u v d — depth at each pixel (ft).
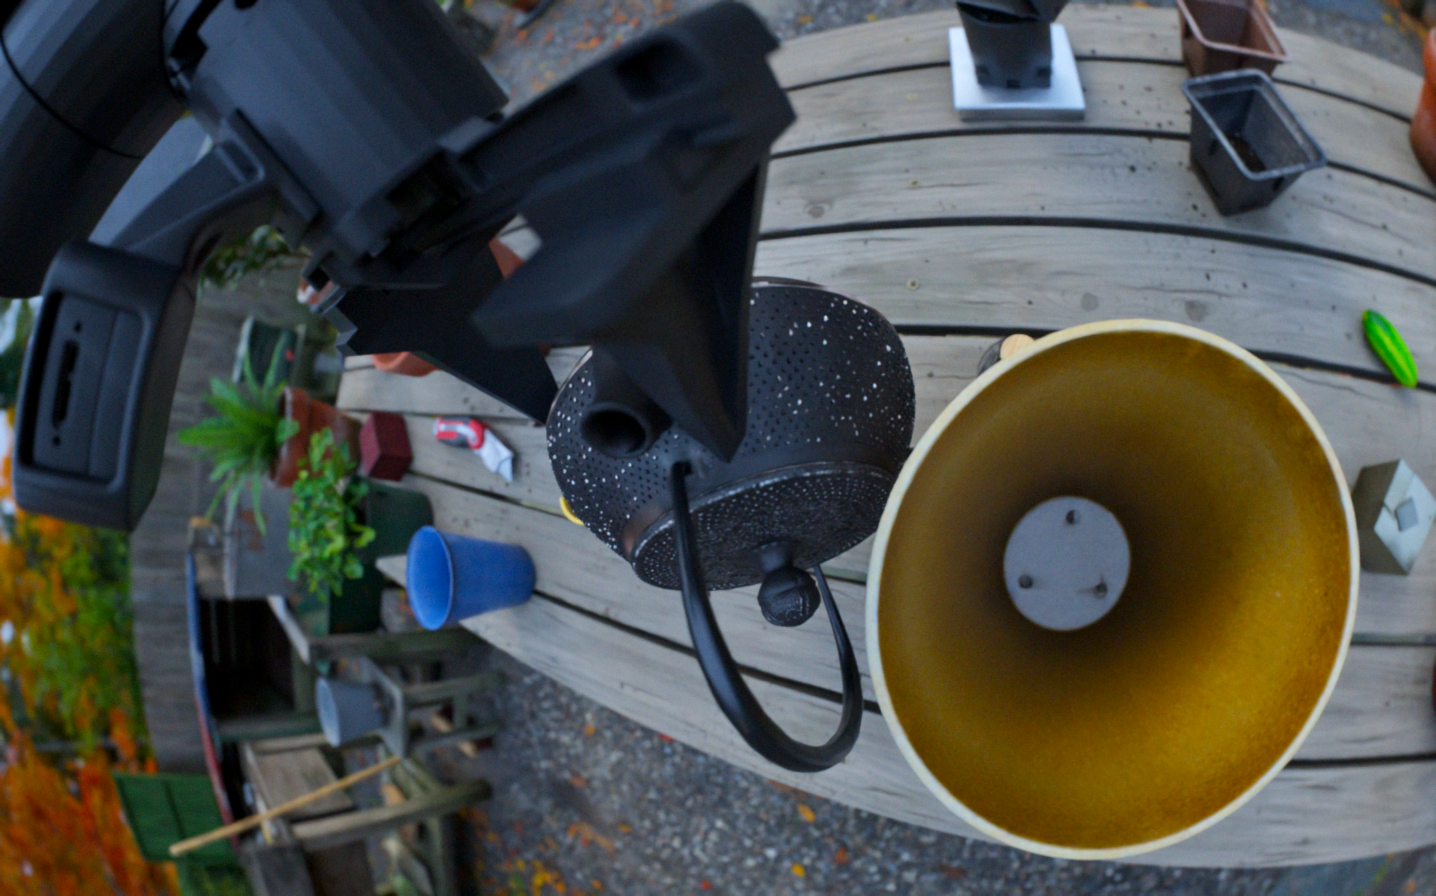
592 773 4.609
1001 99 0.816
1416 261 0.277
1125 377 0.419
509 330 0.213
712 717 1.078
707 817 3.854
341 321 0.441
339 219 0.242
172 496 7.996
